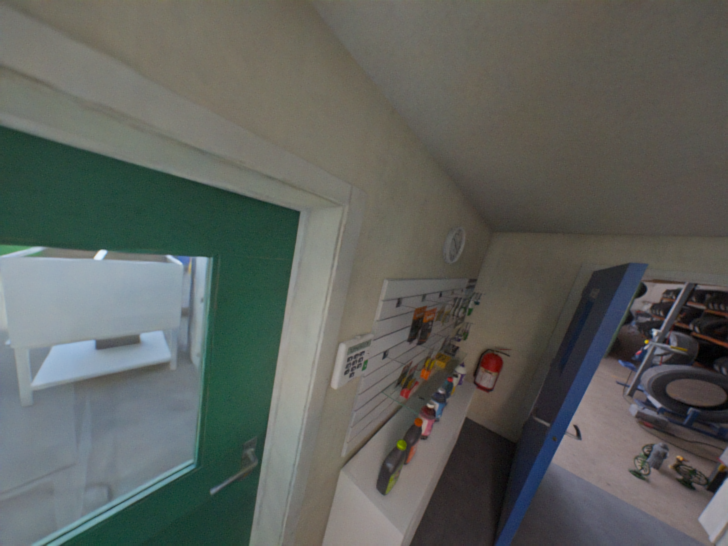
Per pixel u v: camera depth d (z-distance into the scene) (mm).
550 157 635
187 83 247
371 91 447
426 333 715
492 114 493
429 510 1233
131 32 209
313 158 392
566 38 320
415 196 707
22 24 165
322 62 354
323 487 820
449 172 823
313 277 552
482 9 298
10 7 160
